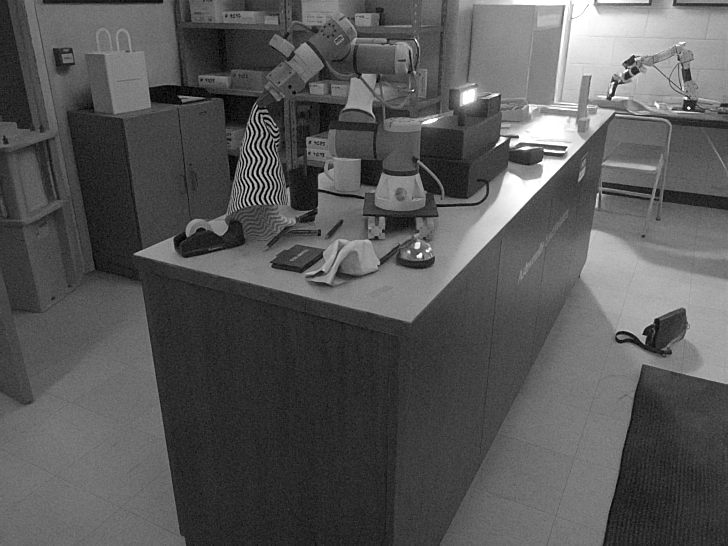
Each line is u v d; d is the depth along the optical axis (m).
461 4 3.458
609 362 2.748
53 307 3.215
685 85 4.302
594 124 2.843
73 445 2.221
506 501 1.981
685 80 4.259
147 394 2.510
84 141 3.314
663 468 2.116
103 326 3.031
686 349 2.853
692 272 3.667
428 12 3.520
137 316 3.128
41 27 3.093
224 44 4.188
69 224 3.360
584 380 2.616
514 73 3.636
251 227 1.485
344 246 1.232
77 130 3.309
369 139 1.468
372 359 1.168
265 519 1.505
